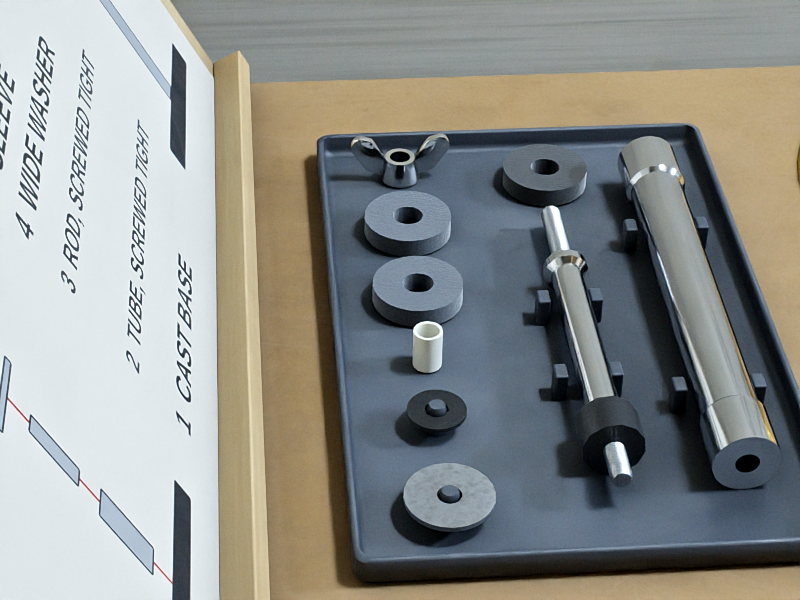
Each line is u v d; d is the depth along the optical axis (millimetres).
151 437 608
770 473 660
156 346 647
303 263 770
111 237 651
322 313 744
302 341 730
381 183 811
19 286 563
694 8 1033
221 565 615
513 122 856
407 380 708
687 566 635
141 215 688
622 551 628
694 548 630
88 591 520
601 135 834
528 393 703
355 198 802
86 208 641
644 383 709
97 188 658
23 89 633
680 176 784
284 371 715
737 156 837
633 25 1036
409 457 674
